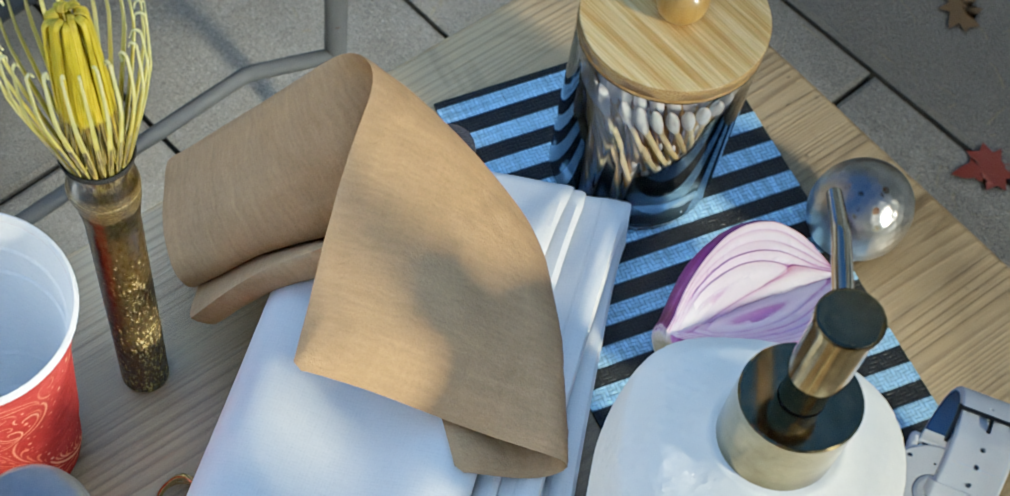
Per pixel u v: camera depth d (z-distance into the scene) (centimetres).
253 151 55.4
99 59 43.2
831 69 150.8
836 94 149.6
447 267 51.5
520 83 66.6
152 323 56.1
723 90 55.1
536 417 52.2
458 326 51.3
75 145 45.8
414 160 51.5
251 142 55.5
